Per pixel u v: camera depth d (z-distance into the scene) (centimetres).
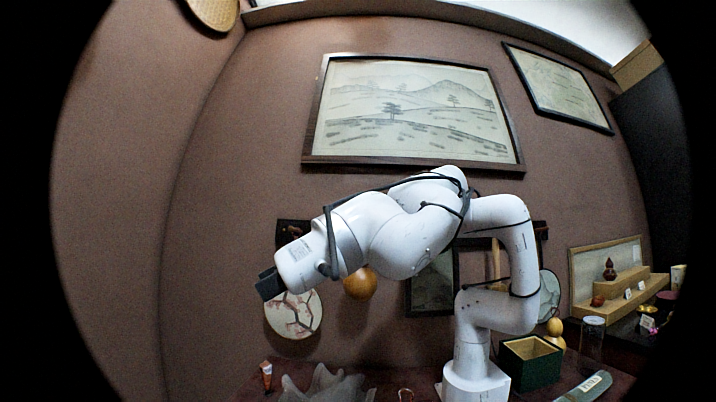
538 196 55.4
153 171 47.1
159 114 46.5
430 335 44.4
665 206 39.8
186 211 54.0
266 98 67.0
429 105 64.0
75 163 19.0
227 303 46.0
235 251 50.6
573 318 40.3
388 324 45.5
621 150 63.1
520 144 61.1
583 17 62.7
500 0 76.5
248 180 57.1
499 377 25.3
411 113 62.9
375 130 60.8
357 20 83.2
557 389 20.9
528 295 21.6
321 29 81.0
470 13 77.8
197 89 62.5
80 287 17.5
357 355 43.0
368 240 17.2
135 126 37.6
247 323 44.6
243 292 47.2
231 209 54.3
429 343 43.7
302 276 13.7
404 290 48.1
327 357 42.7
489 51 77.4
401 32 79.5
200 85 63.7
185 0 38.2
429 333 44.6
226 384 37.9
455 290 43.1
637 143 56.1
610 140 64.5
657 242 43.0
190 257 49.5
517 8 77.9
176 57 47.2
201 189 56.3
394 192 26.1
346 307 46.8
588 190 56.0
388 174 57.4
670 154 35.6
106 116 26.6
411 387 33.0
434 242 17.0
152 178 46.8
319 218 18.0
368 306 46.9
